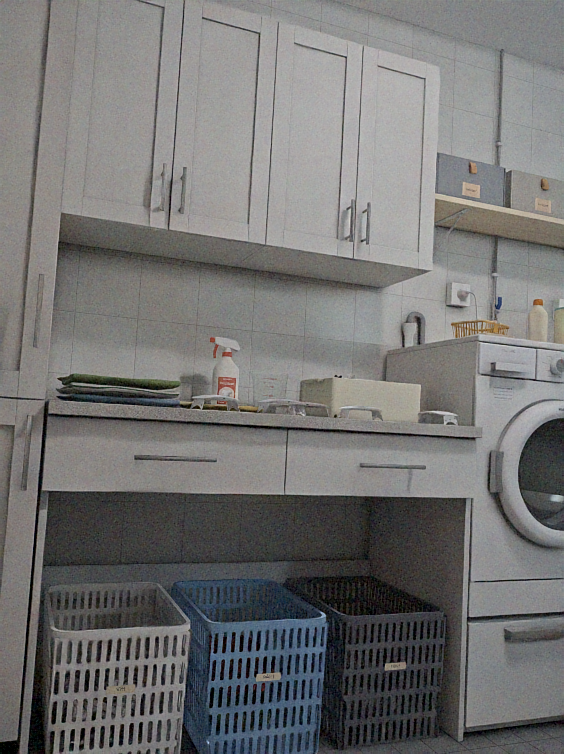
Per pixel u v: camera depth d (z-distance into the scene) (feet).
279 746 5.883
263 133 6.893
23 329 5.137
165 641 6.427
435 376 7.368
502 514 6.744
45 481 5.135
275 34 7.001
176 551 7.433
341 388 6.709
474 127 9.194
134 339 7.393
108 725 5.367
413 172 7.547
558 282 9.576
